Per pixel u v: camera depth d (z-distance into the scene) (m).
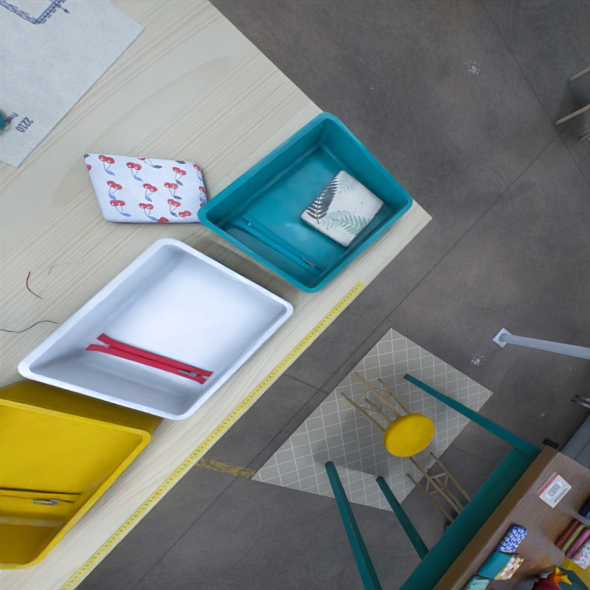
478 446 1.759
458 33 1.123
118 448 0.263
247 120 0.248
